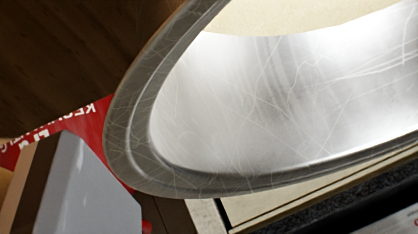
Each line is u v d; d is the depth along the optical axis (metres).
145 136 0.265
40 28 0.389
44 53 0.412
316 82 0.387
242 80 0.366
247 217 1.565
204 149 0.334
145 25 0.254
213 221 1.562
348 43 0.394
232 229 1.553
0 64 0.405
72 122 1.697
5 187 0.127
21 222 0.110
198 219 1.568
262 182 0.365
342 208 1.495
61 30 0.399
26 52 0.404
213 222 1.561
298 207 1.541
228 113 0.354
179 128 0.320
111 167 0.273
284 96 0.378
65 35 0.404
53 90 0.452
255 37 0.373
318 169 0.382
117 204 0.127
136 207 0.132
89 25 0.405
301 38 0.386
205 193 0.341
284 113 0.375
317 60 0.389
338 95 0.389
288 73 0.381
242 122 0.359
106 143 0.253
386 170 1.528
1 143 0.487
